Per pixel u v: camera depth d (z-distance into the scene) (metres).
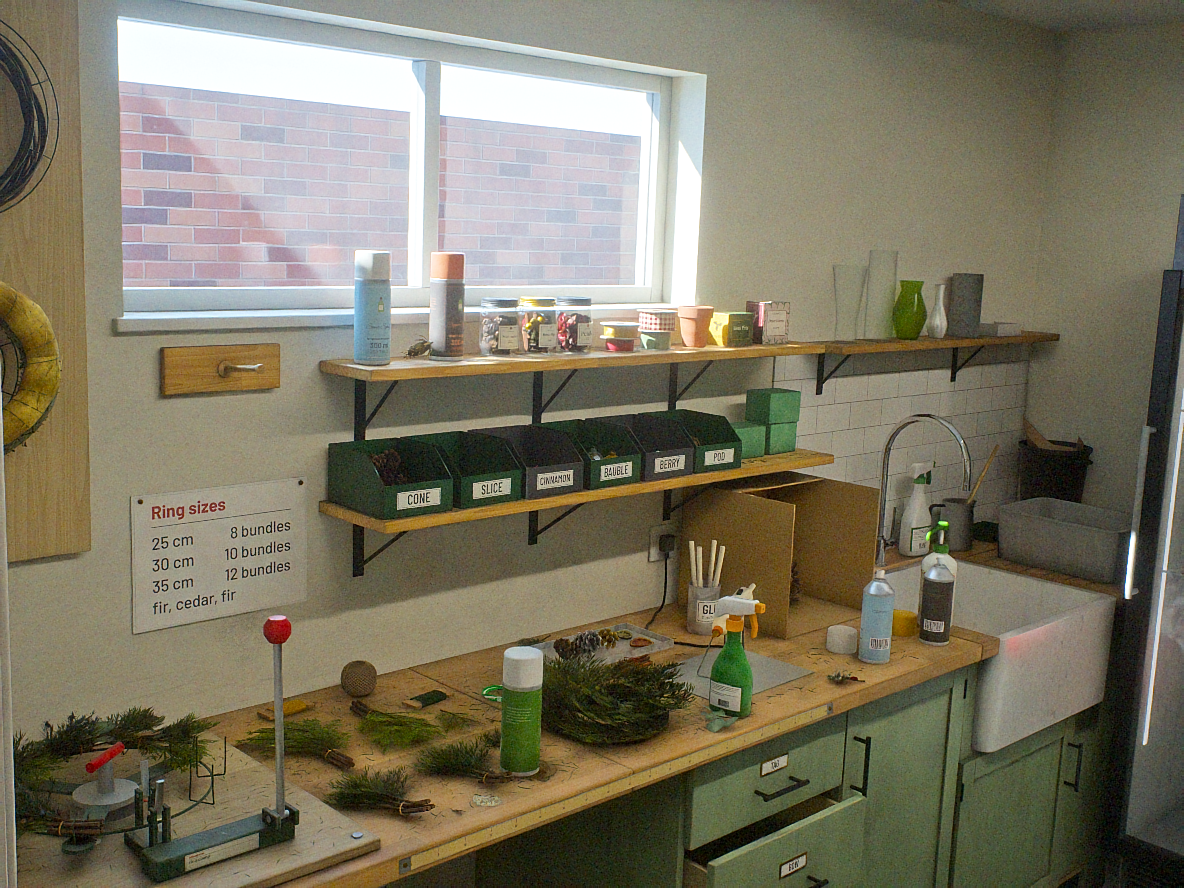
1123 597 3.474
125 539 2.231
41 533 2.111
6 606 1.068
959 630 3.088
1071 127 4.093
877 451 3.732
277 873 1.794
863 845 2.835
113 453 2.195
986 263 4.000
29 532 2.098
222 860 1.818
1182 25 3.829
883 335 3.682
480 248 6.773
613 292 3.083
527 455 2.782
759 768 2.520
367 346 2.381
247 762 2.149
